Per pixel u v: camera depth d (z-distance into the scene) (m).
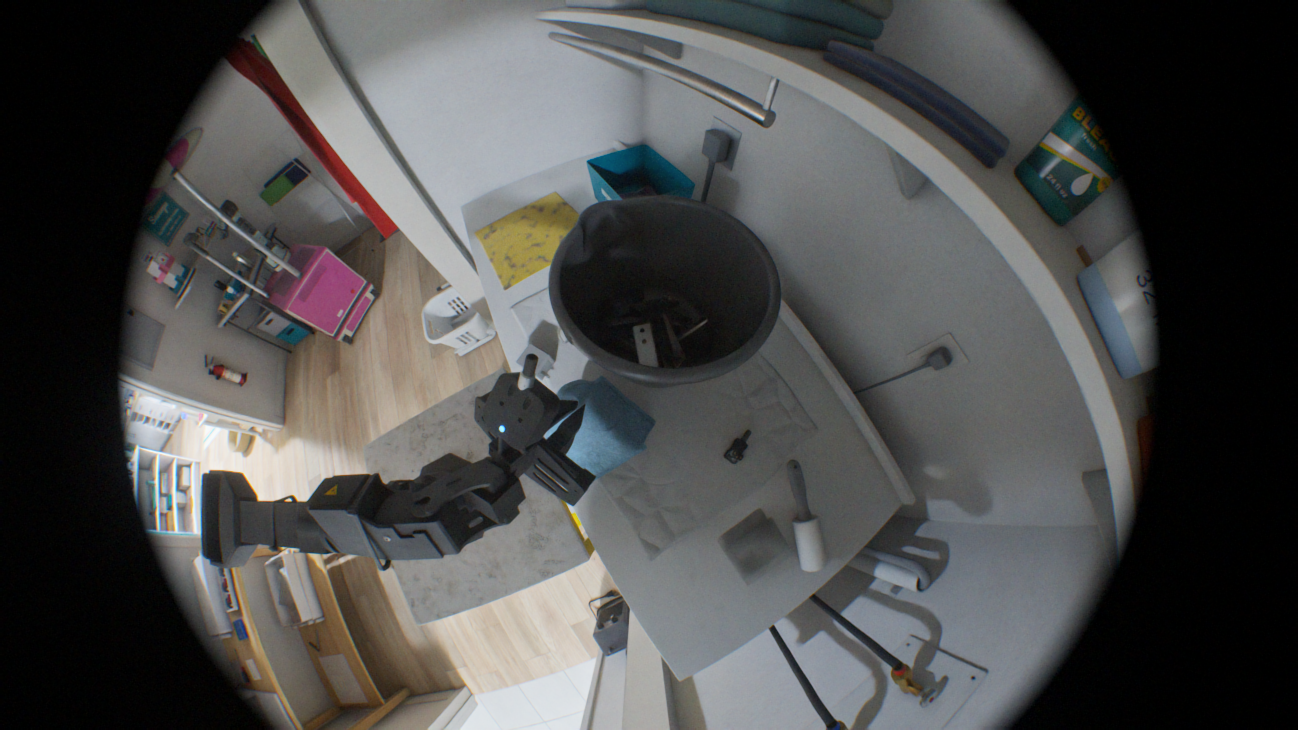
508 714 0.833
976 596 0.235
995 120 0.139
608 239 0.469
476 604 0.425
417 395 1.491
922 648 0.234
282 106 0.252
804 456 0.509
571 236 0.398
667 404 0.551
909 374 0.468
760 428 0.531
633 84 0.706
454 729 0.615
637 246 0.512
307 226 1.638
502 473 0.199
